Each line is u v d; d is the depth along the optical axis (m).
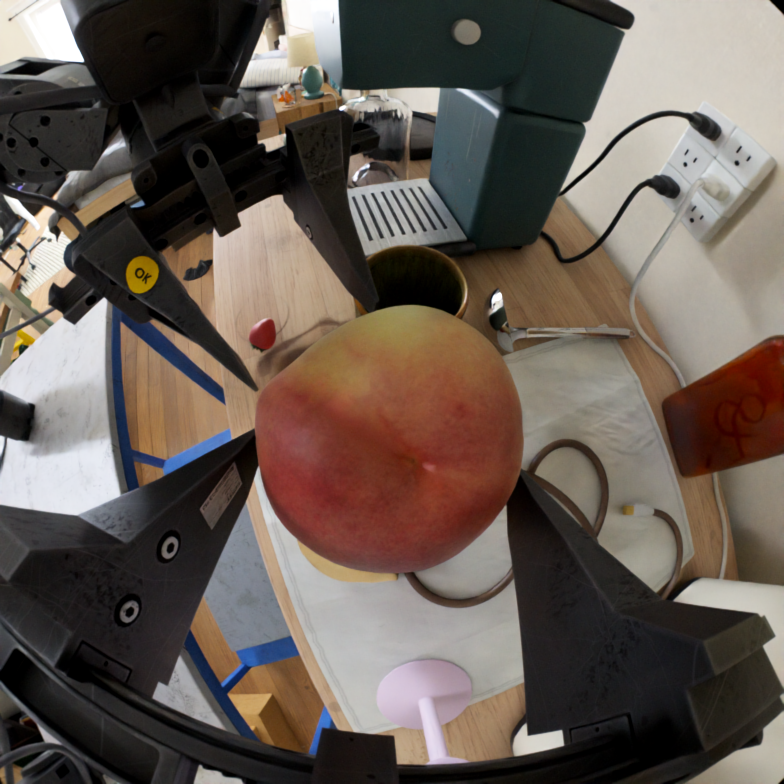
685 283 0.259
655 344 0.286
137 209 0.085
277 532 0.226
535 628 0.063
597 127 0.267
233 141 0.098
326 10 0.091
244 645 0.639
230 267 0.314
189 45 0.050
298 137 0.090
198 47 0.054
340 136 0.097
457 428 0.068
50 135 0.060
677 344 0.302
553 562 0.064
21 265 1.577
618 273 0.320
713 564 0.197
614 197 0.310
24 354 0.298
